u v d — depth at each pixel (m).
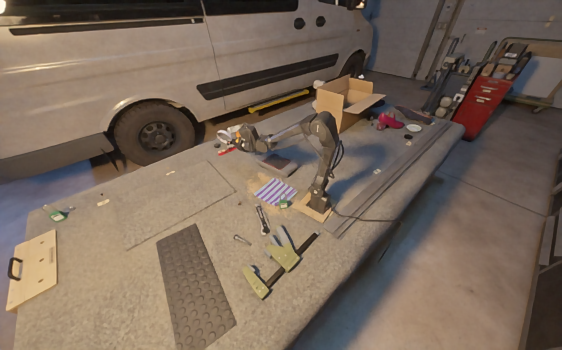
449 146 1.318
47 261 0.740
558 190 1.841
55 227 0.864
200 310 0.618
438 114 2.917
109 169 2.450
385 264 1.512
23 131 1.524
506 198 1.990
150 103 2.048
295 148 1.301
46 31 1.401
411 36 4.644
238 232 0.831
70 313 0.621
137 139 2.085
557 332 0.975
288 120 1.612
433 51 4.528
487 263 1.506
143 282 0.687
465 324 1.226
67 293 0.664
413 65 4.867
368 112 1.653
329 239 0.799
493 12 3.609
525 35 3.464
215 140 1.392
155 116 2.077
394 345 1.157
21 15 1.295
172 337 0.572
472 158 2.498
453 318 1.250
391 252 1.584
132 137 2.034
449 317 1.254
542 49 3.317
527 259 1.524
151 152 2.257
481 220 1.798
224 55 2.214
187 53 1.971
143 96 1.898
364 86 1.545
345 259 0.738
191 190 1.015
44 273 0.707
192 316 0.607
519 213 1.849
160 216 0.892
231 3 2.043
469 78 2.450
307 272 0.703
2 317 1.293
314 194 0.829
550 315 1.072
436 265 1.501
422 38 4.513
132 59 1.728
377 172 1.105
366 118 1.616
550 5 3.162
